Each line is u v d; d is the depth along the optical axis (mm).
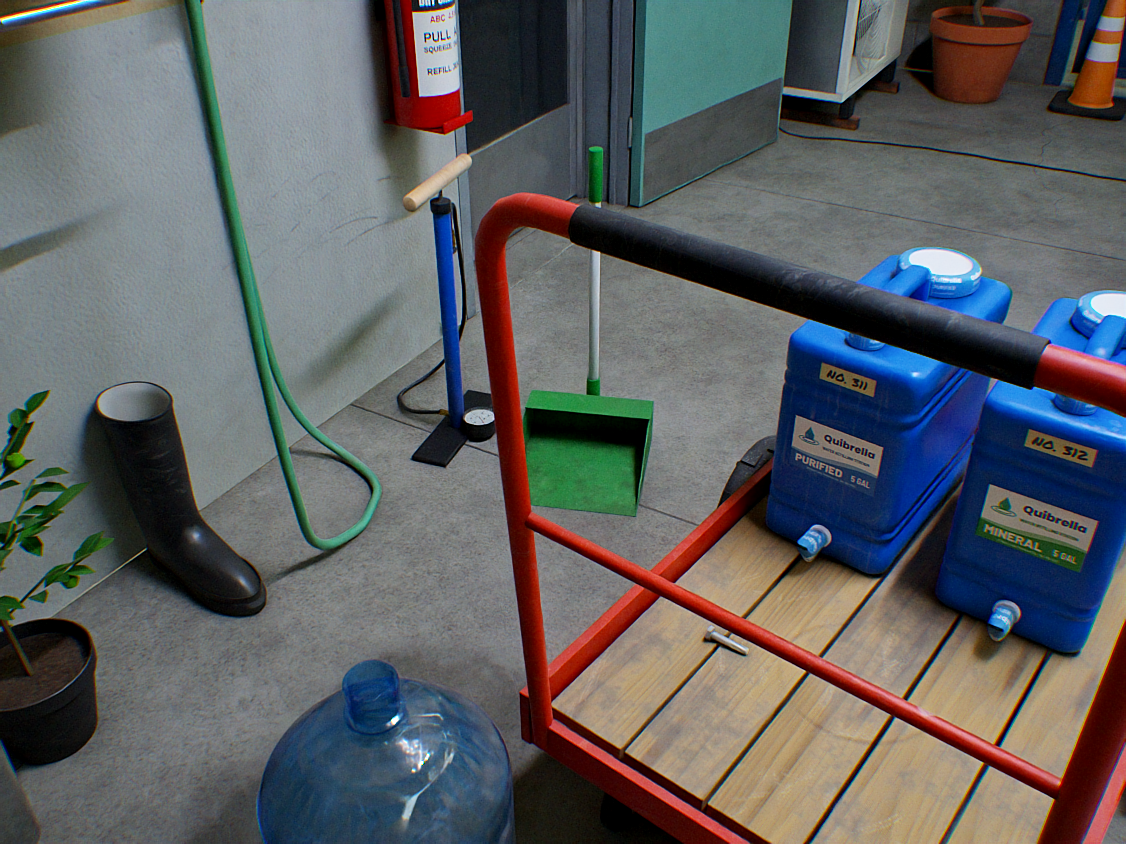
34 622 1568
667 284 2838
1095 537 1226
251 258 1964
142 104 1664
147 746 1557
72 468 1742
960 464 1595
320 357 2216
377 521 1997
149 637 1745
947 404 1409
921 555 1495
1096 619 1385
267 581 1858
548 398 2181
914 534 1513
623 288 2820
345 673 1675
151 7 1630
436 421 2284
